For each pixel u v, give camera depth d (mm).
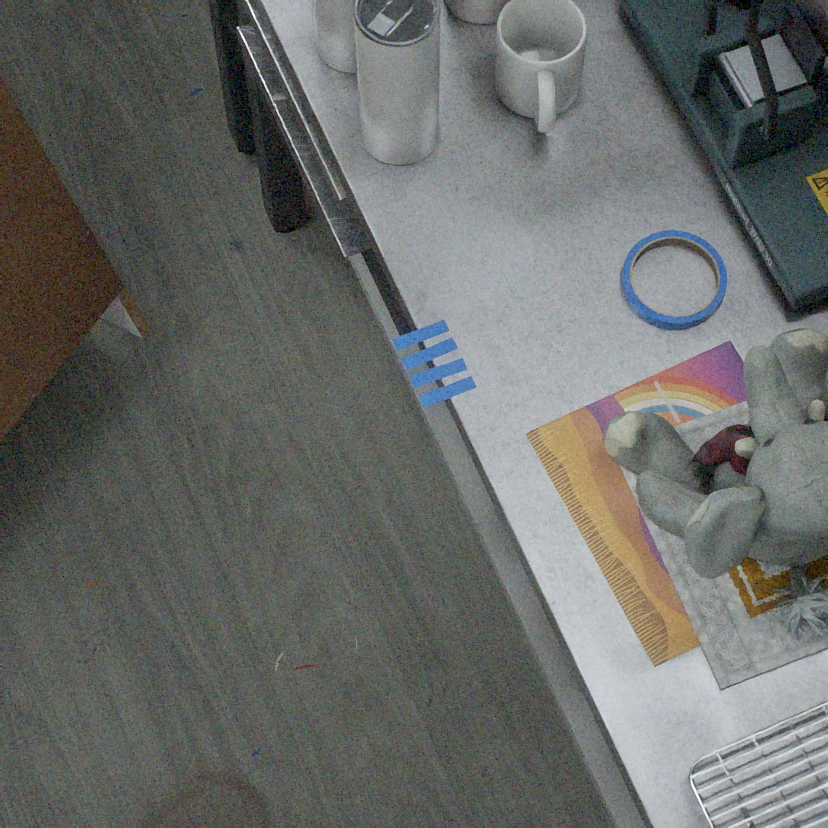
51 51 2949
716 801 1699
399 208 1926
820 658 1747
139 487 2678
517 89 1925
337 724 2549
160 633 2598
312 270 2801
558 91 1923
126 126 2896
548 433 1833
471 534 2647
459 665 2578
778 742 1718
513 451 1827
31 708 2560
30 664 2583
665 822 1692
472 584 2620
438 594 2616
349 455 2693
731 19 1960
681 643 1754
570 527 1798
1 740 2543
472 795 2511
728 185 1898
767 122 1809
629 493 1810
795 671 1743
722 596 1767
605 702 1735
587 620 1764
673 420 1837
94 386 2736
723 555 1647
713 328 1873
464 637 2592
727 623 1757
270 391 2730
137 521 2659
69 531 2654
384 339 2759
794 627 1740
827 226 1869
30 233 2359
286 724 2549
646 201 1927
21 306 2396
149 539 2649
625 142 1952
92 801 2512
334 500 2668
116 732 2547
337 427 2709
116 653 2588
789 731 1722
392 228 1917
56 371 2495
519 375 1856
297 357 2750
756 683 1739
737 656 1745
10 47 2953
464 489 2457
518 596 2403
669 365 1859
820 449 1612
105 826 2499
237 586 2622
